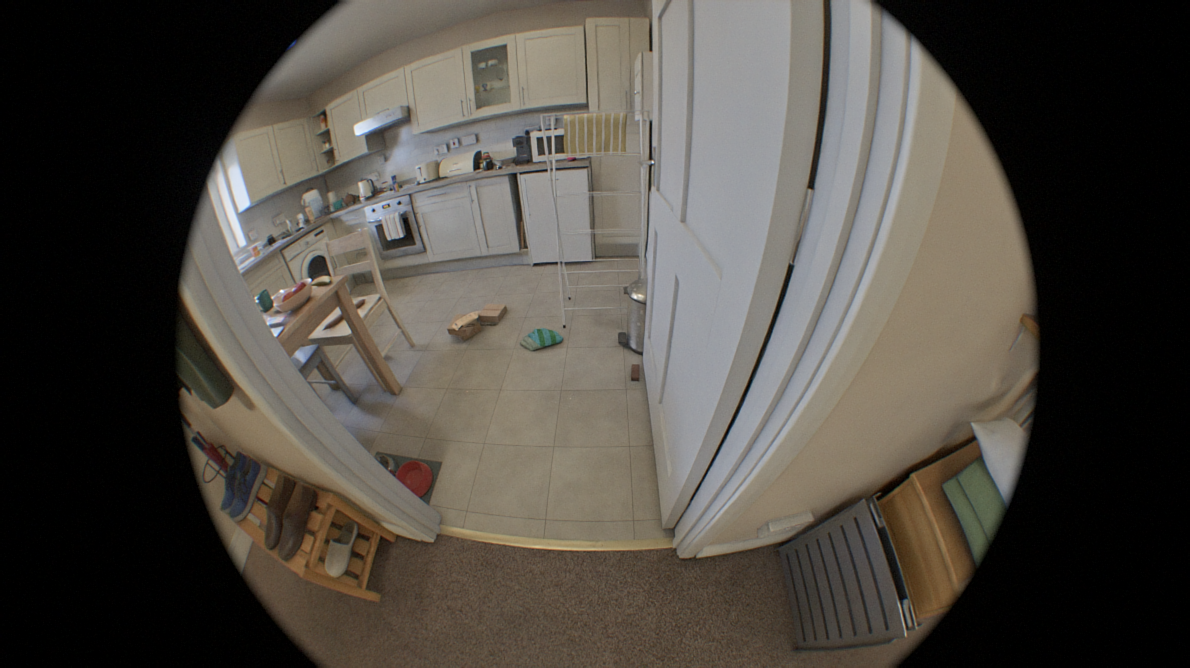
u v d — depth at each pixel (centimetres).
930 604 26.8
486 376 157.2
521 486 108.8
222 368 28.7
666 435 99.8
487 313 196.2
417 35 147.2
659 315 112.9
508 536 92.2
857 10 8.2
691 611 70.3
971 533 25.6
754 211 30.4
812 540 67.6
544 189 217.6
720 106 36.6
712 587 75.9
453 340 183.0
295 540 44.4
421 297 232.4
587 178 213.1
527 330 188.6
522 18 157.5
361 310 134.8
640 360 164.5
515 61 166.4
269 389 34.8
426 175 212.1
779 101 20.2
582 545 90.5
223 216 110.4
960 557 26.2
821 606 52.5
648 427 130.4
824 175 21.8
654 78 76.9
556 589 78.1
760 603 68.4
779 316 34.3
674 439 86.7
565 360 166.0
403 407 138.6
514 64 168.0
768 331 63.2
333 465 50.2
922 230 14.8
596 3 151.6
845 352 23.8
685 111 51.0
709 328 50.5
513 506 101.9
